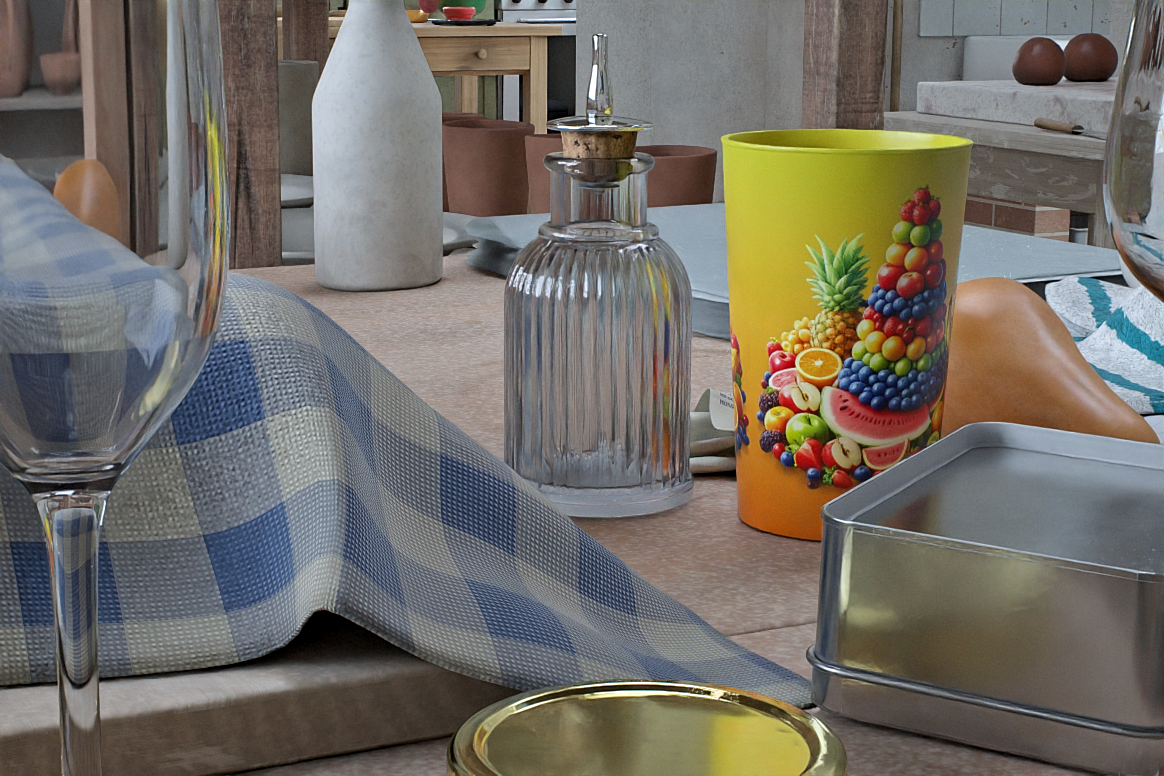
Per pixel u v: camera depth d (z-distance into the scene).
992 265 1.165
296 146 2.326
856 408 0.666
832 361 0.663
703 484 0.755
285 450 0.510
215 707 0.476
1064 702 0.484
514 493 0.558
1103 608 0.476
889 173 0.648
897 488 0.560
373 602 0.485
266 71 1.313
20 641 0.487
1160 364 0.916
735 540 0.682
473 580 0.524
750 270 0.673
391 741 0.498
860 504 0.536
